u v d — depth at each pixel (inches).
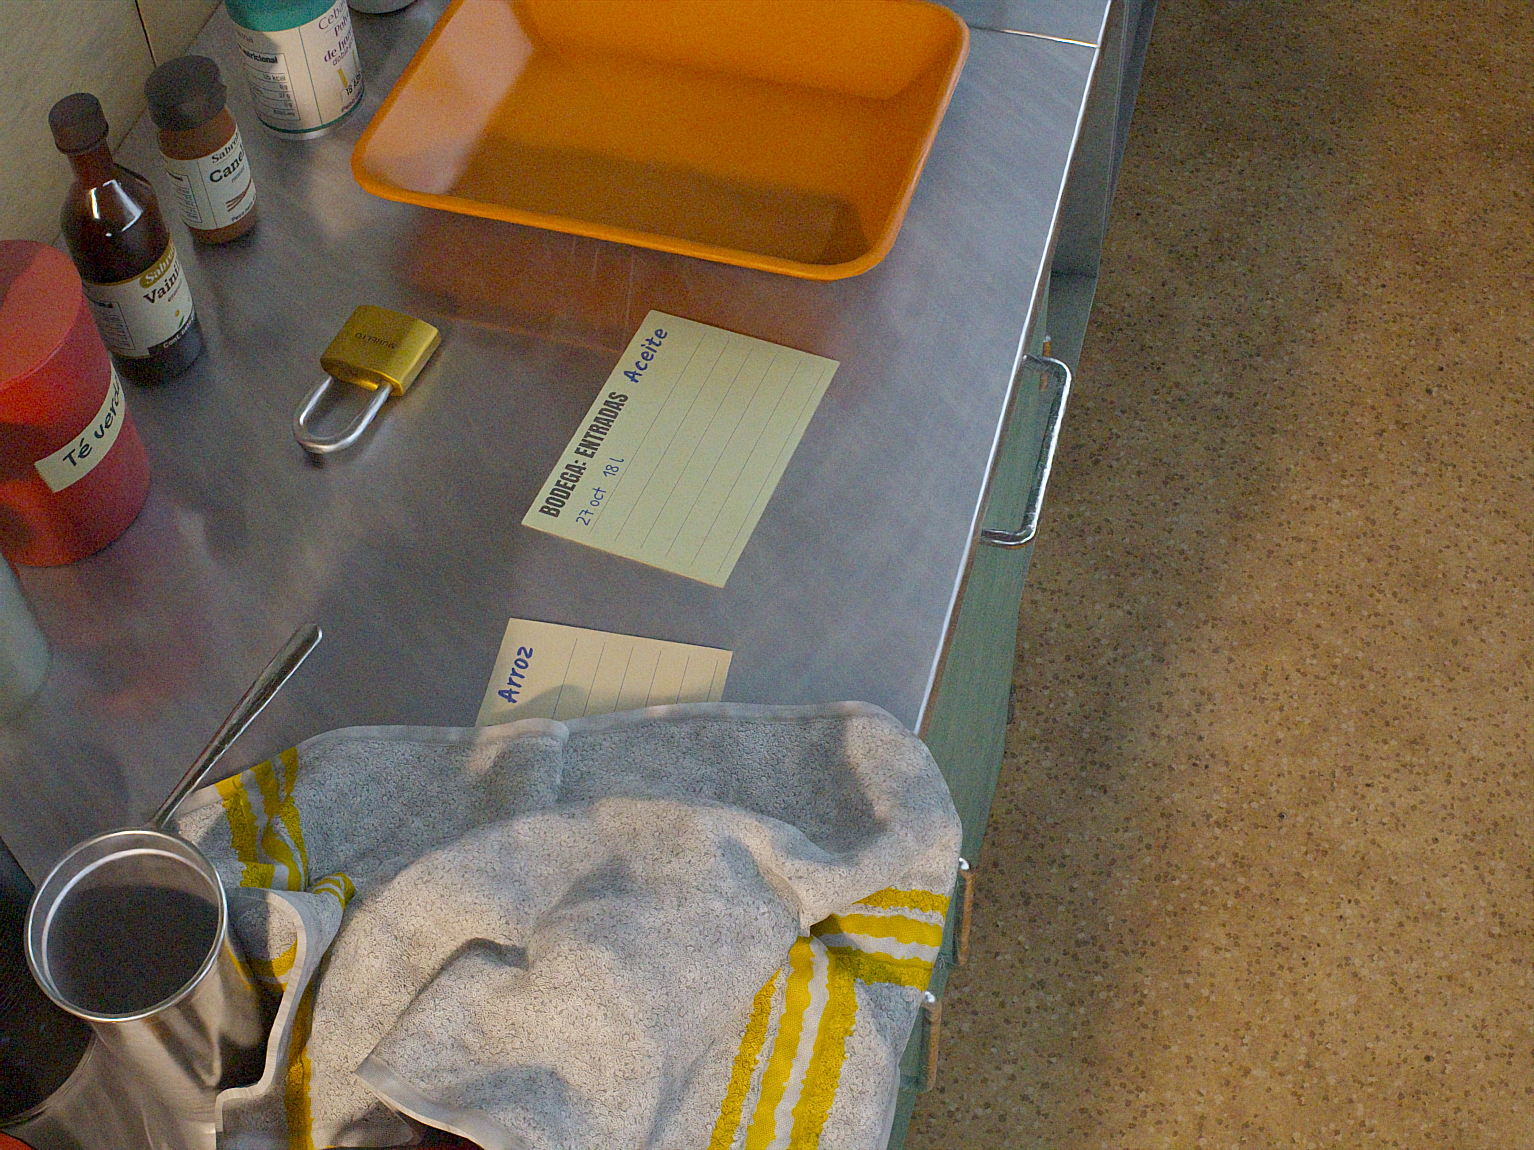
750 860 31.61
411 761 34.91
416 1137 29.89
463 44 44.95
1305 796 73.56
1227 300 88.76
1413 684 76.32
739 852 31.51
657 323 41.10
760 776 34.52
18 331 34.51
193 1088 29.51
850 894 31.75
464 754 34.90
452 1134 30.90
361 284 42.19
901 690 35.71
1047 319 82.59
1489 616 78.09
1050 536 81.17
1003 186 43.35
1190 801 73.64
